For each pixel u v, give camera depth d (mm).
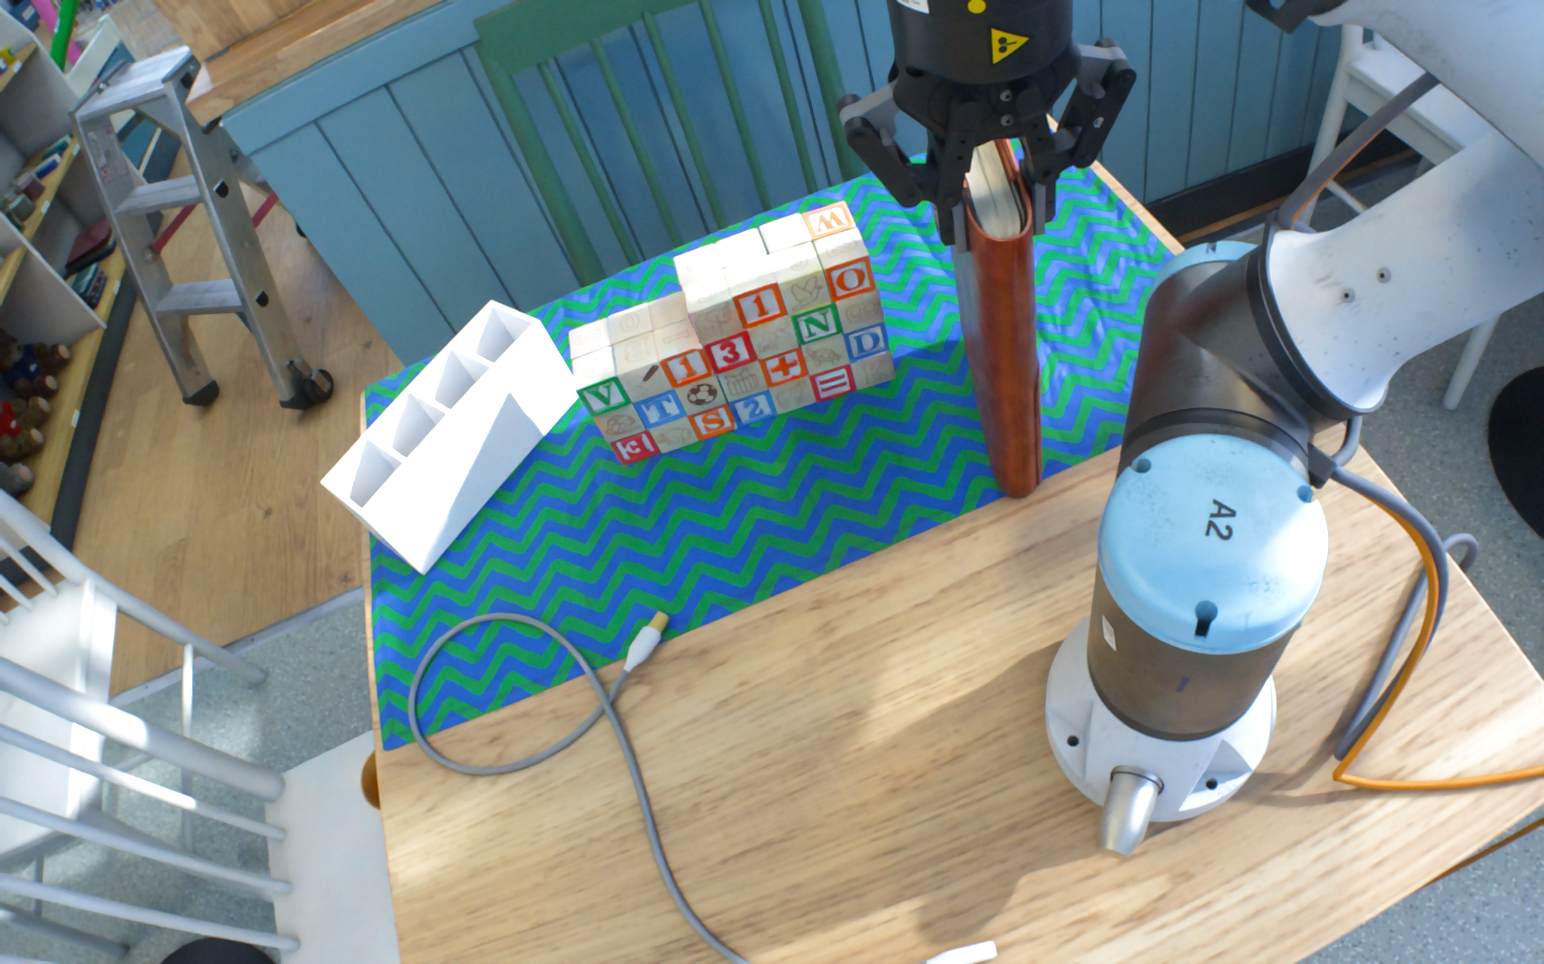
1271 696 435
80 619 1127
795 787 513
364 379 1992
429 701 595
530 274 1314
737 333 601
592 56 1097
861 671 546
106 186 1726
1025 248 422
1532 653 1100
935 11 313
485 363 650
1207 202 1657
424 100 1059
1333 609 498
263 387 2079
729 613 588
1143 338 436
